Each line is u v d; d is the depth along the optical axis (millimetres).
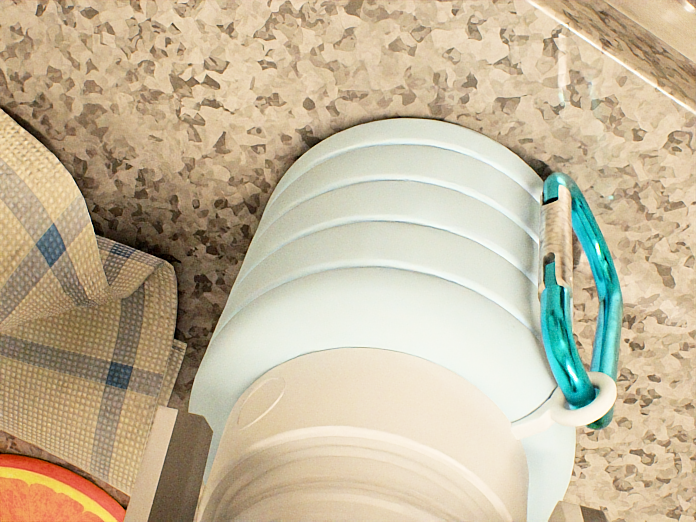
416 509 174
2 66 267
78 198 254
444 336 196
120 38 258
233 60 257
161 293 290
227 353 207
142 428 300
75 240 255
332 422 182
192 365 307
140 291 291
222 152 270
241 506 180
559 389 202
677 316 276
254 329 203
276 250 222
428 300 197
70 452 312
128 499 339
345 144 249
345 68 254
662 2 461
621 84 246
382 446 181
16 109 272
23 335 301
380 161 236
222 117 265
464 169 236
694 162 254
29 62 265
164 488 159
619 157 256
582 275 274
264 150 268
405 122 251
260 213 278
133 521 151
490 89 252
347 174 235
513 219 233
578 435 300
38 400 307
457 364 197
